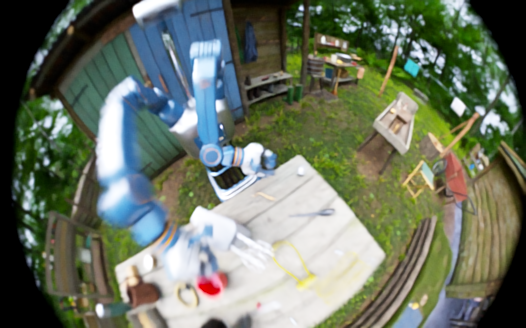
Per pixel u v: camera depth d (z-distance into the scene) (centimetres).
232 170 104.9
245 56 157.2
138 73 52.8
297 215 48.9
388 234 91.5
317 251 40.8
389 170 134.1
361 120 191.8
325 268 36.5
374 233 96.7
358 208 114.6
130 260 32.0
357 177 131.5
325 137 169.2
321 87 246.3
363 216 109.1
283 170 60.5
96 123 40.2
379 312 33.2
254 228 47.6
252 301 30.8
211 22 59.1
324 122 186.7
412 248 64.8
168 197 133.6
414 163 134.9
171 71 77.2
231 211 51.6
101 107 38.1
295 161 62.7
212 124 31.0
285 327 22.9
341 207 49.1
